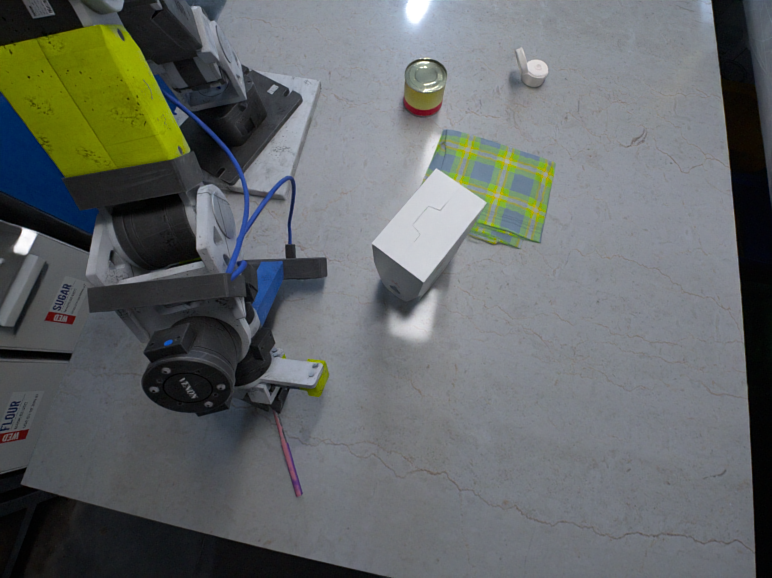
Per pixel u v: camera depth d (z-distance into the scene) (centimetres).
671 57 56.6
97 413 41.4
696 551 37.8
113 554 107.8
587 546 37.9
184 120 50.7
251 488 39.4
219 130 45.4
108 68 17.6
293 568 107.3
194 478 39.6
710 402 42.1
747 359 86.3
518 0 59.8
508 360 43.4
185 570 106.9
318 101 53.7
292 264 41.2
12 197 77.9
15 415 84.3
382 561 37.5
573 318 44.8
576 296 45.6
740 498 39.2
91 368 42.9
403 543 38.0
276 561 107.8
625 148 51.7
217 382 22.7
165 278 22.6
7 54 16.4
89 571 106.5
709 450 40.6
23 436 87.1
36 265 80.6
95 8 16.7
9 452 84.2
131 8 25.1
